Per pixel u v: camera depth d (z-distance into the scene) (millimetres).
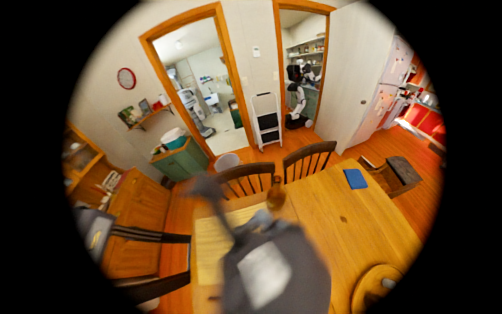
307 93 1904
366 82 614
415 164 772
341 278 182
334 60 830
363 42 420
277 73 1032
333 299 138
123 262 344
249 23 584
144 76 645
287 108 2858
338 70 858
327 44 793
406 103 895
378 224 255
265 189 1305
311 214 401
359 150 1366
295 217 411
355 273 173
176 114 1102
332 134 1430
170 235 503
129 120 772
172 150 1163
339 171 512
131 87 631
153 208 988
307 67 1143
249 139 1792
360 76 644
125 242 465
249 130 1579
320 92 1383
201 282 246
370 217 292
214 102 3427
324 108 1408
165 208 1193
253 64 918
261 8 479
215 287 236
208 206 57
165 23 381
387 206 283
